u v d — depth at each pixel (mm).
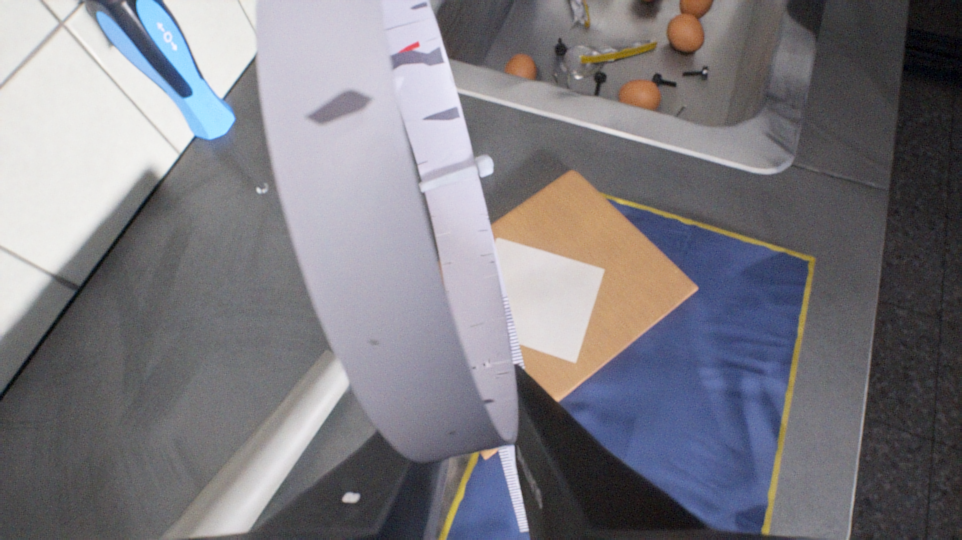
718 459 373
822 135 483
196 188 498
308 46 51
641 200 465
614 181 475
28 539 377
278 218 479
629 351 408
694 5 742
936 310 1284
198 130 364
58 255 431
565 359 404
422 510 92
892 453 1157
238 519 332
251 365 423
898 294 1306
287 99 50
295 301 444
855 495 1127
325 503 74
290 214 50
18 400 421
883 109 491
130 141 460
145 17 285
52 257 427
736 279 428
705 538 57
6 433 411
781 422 381
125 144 456
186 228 480
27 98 373
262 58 51
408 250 50
